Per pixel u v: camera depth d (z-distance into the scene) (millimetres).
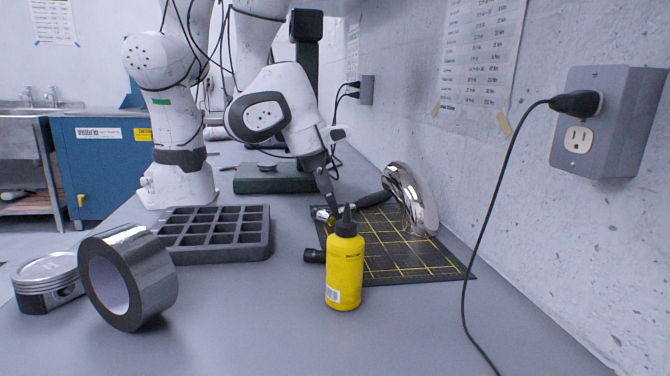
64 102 2900
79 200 2548
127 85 2954
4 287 1979
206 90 2931
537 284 503
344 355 397
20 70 2795
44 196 2857
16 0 2656
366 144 1425
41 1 2681
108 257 391
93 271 427
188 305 475
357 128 1574
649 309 352
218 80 3060
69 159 2520
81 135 2485
